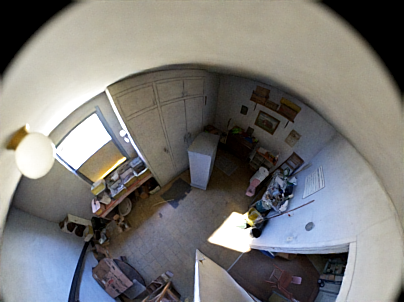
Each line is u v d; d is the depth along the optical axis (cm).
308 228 68.4
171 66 50.9
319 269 116.0
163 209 233.2
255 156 248.3
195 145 160.7
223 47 11.2
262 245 136.8
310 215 77.3
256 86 126.7
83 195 134.9
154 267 170.4
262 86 117.3
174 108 126.3
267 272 157.2
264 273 157.2
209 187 261.5
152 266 171.1
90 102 55.6
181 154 227.6
